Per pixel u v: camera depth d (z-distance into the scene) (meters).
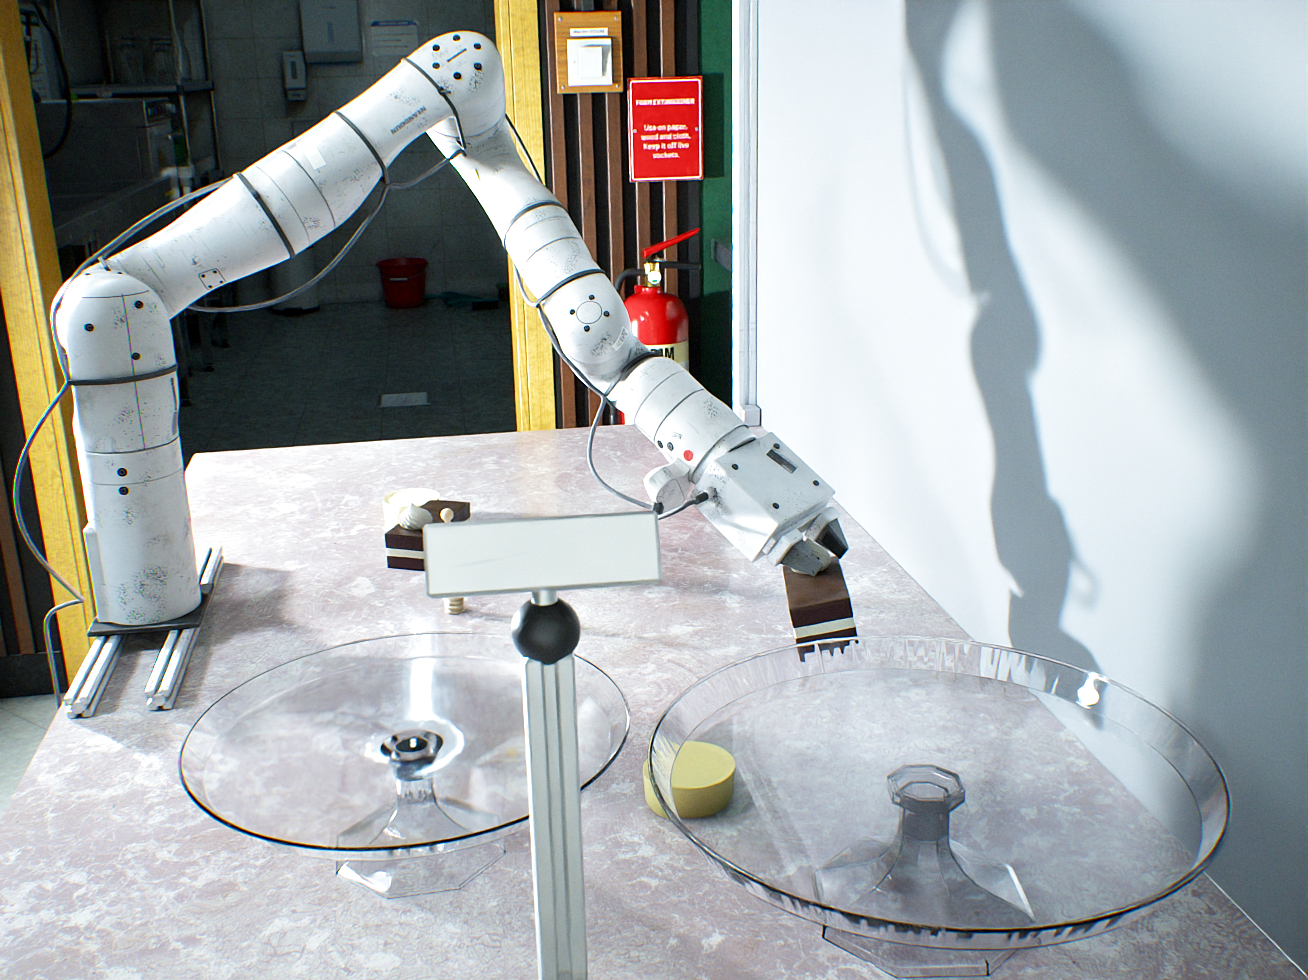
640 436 1.941
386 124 1.278
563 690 0.522
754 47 1.841
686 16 2.588
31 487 2.657
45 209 2.614
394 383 5.433
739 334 1.963
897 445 1.410
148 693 1.140
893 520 1.439
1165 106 0.866
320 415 4.964
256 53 6.835
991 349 1.159
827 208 1.588
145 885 0.902
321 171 1.254
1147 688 0.942
